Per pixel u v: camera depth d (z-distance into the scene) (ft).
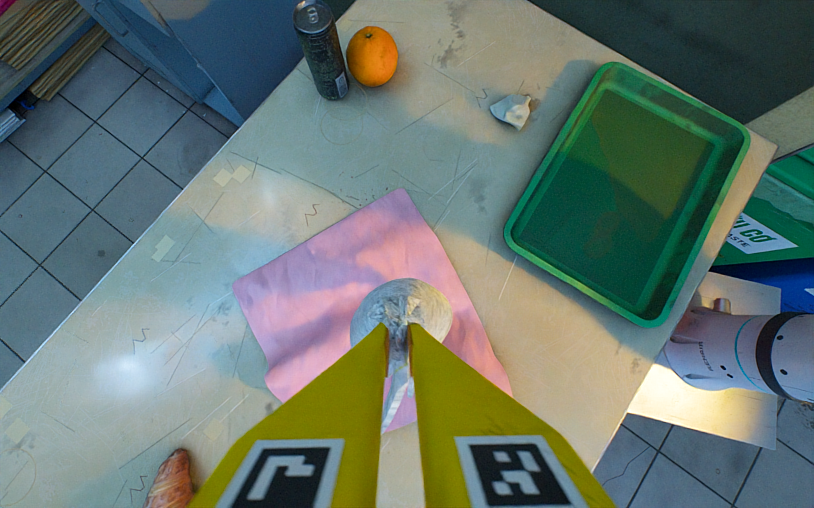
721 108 1.952
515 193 1.604
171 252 1.559
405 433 1.403
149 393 1.440
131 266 1.548
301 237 1.569
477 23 1.790
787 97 1.720
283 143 1.662
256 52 3.388
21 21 4.148
